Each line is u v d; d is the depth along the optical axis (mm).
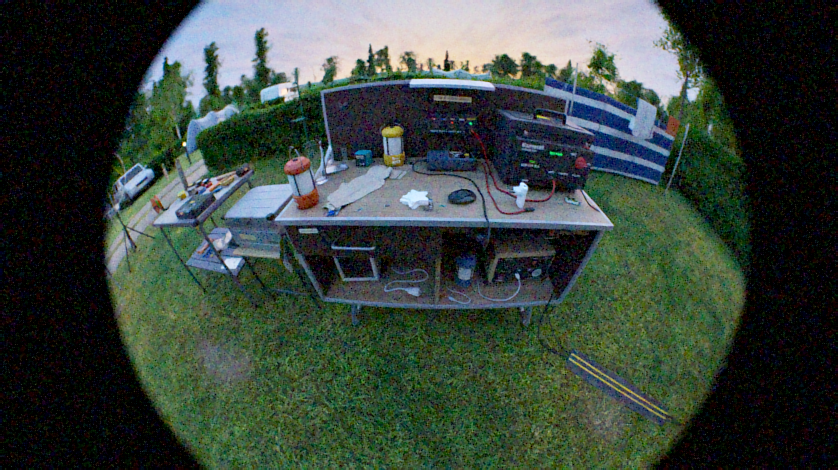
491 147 908
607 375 774
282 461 479
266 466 431
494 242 897
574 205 661
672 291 1073
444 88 757
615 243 1592
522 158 639
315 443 601
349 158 956
